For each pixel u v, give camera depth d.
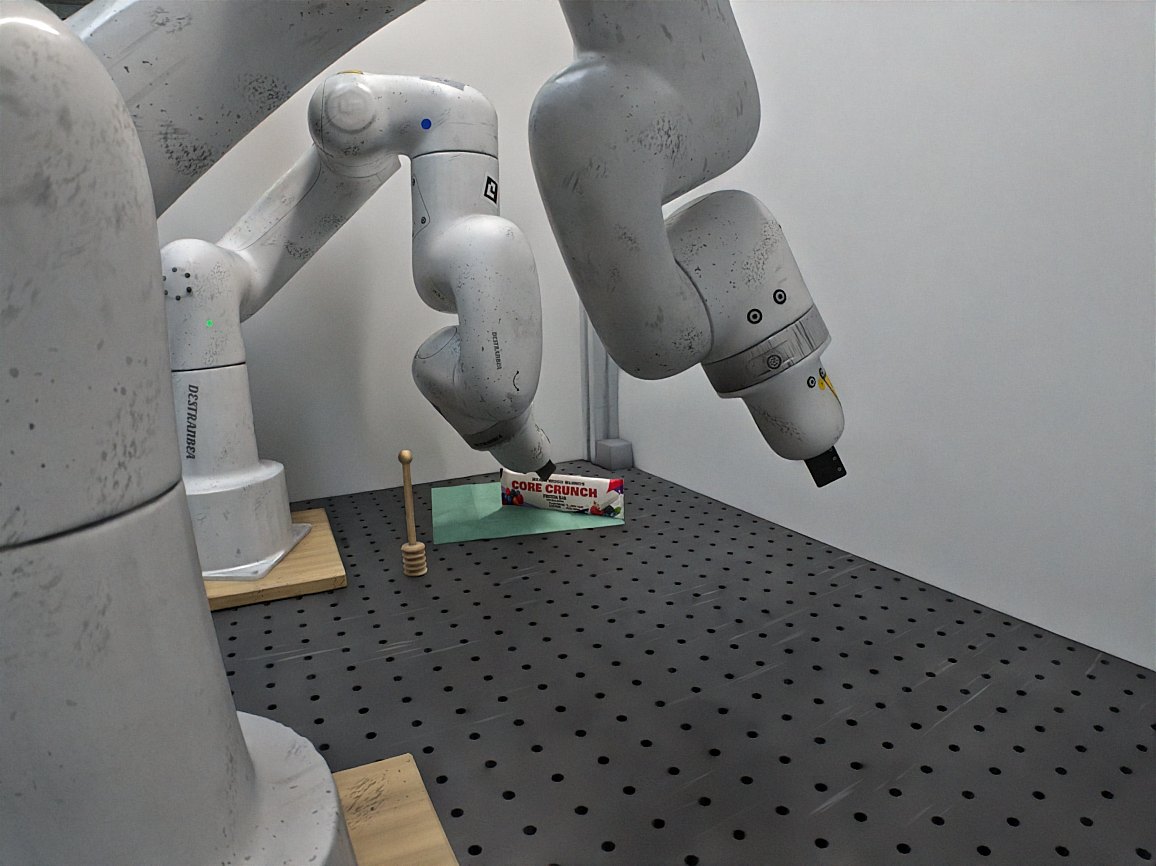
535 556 0.557
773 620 0.428
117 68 0.181
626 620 0.438
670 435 0.772
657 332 0.309
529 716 0.331
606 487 0.641
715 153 0.281
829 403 0.342
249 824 0.137
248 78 0.222
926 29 0.396
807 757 0.287
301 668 0.373
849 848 0.226
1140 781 0.229
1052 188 0.342
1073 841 0.206
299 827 0.146
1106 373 0.330
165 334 0.123
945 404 0.439
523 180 0.791
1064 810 0.223
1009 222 0.373
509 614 0.450
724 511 0.666
